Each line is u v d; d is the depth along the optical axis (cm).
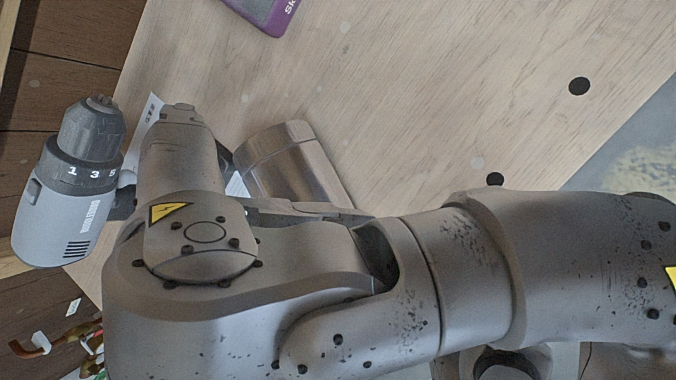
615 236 12.0
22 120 51.3
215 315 8.8
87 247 33.5
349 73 39.4
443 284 10.9
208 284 9.4
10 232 62.0
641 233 12.3
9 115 49.4
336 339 9.9
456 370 59.3
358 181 40.9
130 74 52.3
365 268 11.2
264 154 33.5
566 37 31.2
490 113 34.5
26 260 30.5
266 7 36.5
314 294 10.1
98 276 62.9
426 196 38.1
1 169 53.5
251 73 44.2
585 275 11.5
